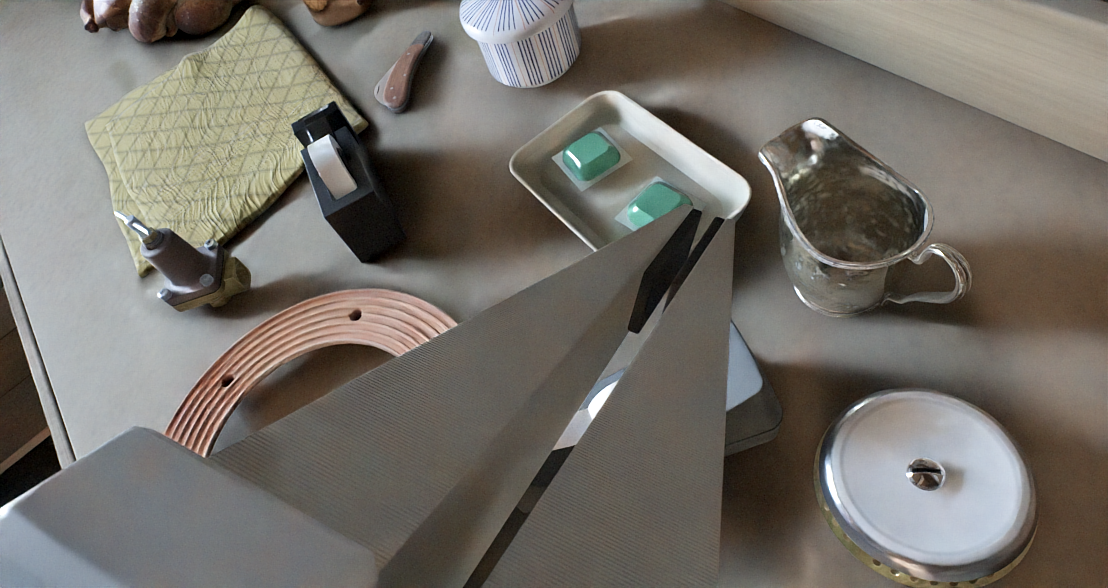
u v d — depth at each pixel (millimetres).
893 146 488
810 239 451
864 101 516
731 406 360
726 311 95
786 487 387
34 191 762
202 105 745
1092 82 410
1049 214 430
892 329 418
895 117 500
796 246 391
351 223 532
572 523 55
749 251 474
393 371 68
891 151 486
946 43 468
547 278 93
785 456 396
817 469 370
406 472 57
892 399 363
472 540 69
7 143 836
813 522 374
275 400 517
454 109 641
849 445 358
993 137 470
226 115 722
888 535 331
